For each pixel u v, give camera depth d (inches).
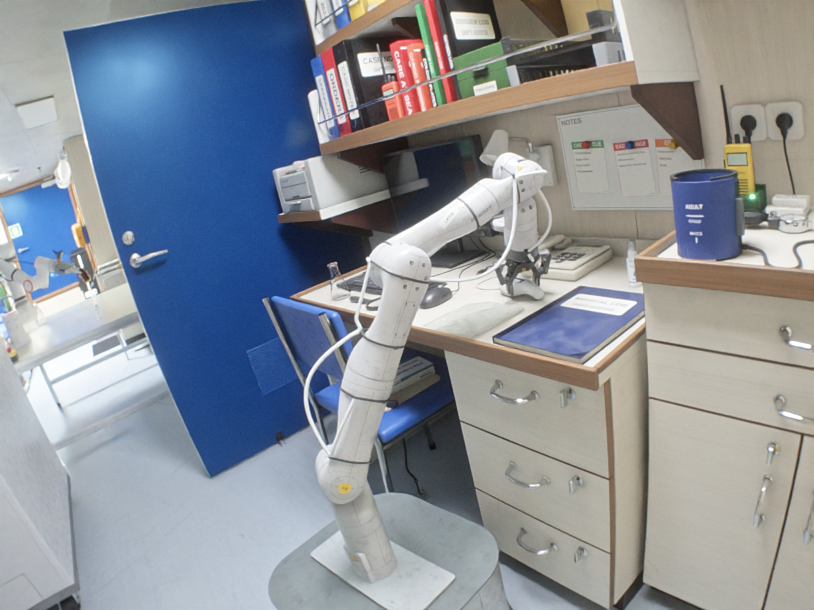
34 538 47.57
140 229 69.26
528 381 36.95
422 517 46.37
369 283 61.81
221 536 65.31
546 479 39.19
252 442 84.81
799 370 24.09
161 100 68.24
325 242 90.02
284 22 78.88
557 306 41.29
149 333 71.85
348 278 70.39
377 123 59.89
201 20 69.68
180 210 72.94
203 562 60.19
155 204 70.26
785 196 34.26
